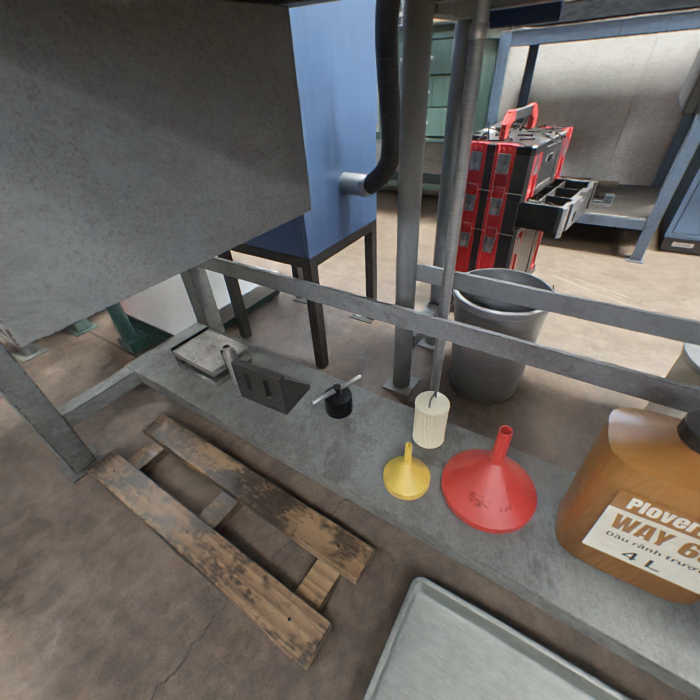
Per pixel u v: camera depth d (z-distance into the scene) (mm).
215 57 423
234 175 491
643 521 428
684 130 1695
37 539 759
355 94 868
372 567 684
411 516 589
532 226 1050
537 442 886
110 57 344
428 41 584
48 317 363
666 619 472
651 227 1510
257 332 1313
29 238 333
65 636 626
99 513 795
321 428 741
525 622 608
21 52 297
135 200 397
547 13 719
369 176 871
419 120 645
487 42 1725
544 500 599
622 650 461
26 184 321
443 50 1601
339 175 910
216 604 649
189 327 1058
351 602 641
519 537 555
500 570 521
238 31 437
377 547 712
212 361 848
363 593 651
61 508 810
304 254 913
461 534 563
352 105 871
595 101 1835
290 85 523
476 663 568
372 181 868
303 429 742
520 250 1169
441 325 645
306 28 694
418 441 694
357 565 646
